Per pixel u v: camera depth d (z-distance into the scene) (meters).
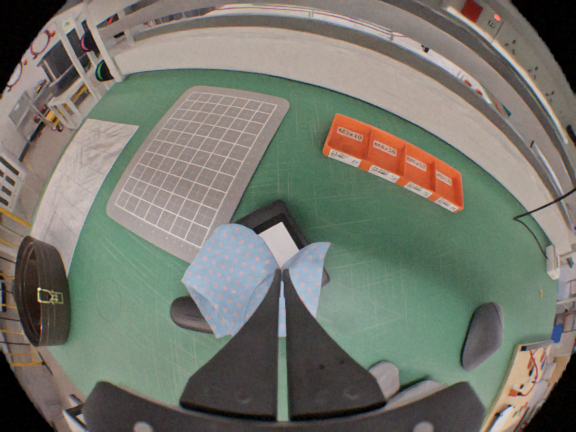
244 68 0.314
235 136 0.288
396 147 0.297
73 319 0.181
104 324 0.191
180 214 0.247
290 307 0.107
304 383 0.053
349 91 0.300
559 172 0.117
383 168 0.260
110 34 0.192
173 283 0.222
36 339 0.098
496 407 0.120
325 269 0.222
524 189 0.239
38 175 1.119
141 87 0.344
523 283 0.232
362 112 0.323
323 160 0.283
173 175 0.264
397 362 0.201
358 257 0.243
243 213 0.254
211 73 0.349
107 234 0.234
